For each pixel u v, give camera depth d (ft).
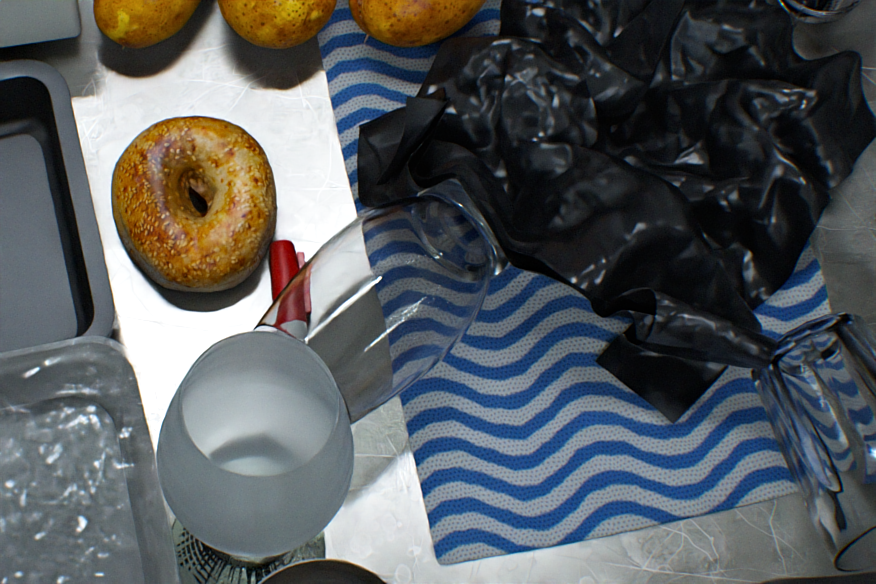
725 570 3.145
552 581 3.144
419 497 3.204
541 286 3.346
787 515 3.179
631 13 3.537
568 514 3.184
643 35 3.420
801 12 3.447
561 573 3.149
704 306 3.180
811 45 3.527
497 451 3.230
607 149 3.422
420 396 3.271
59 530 2.812
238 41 3.556
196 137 3.347
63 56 3.551
